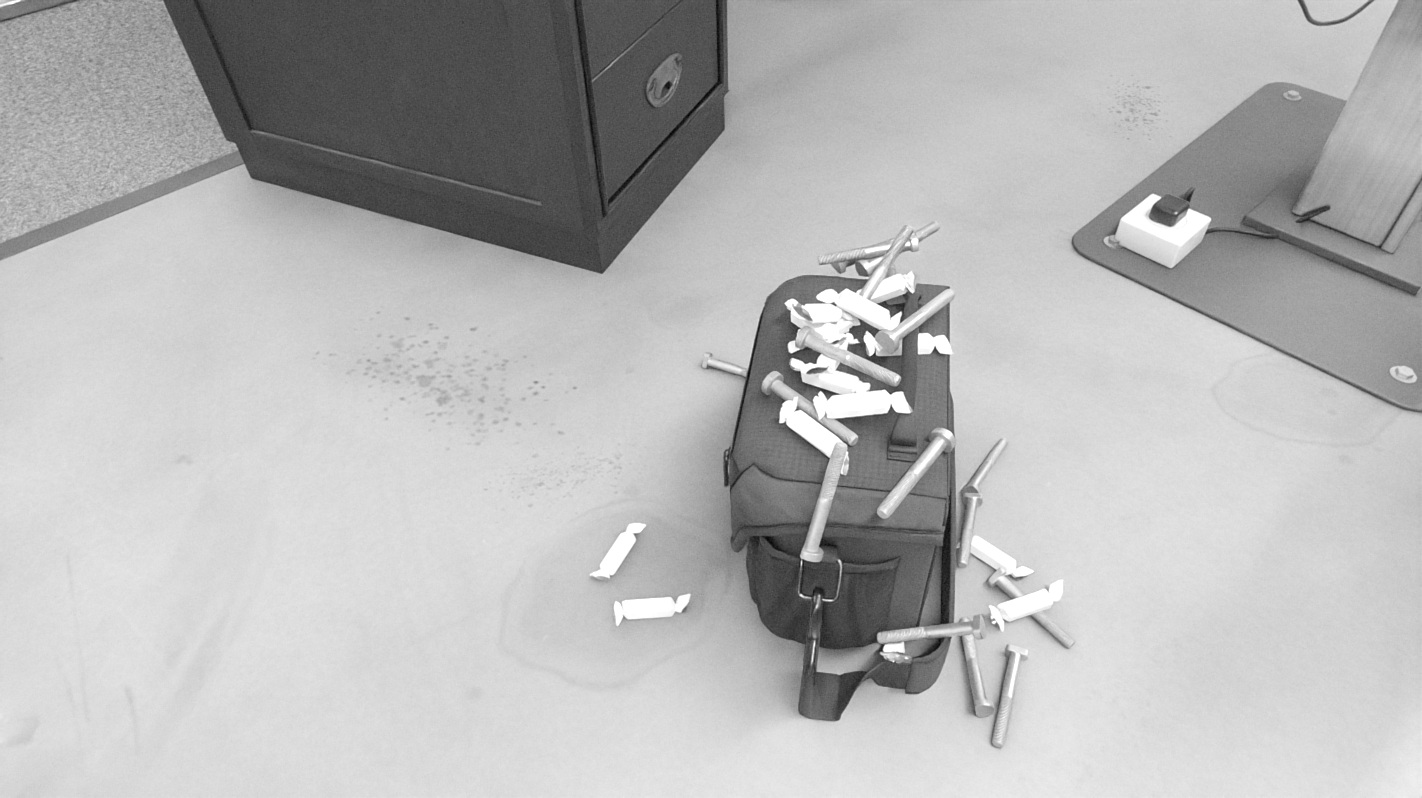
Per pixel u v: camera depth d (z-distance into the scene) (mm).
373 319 1159
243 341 1135
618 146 1141
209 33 1208
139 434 1028
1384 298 1134
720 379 1069
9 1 1827
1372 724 763
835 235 1262
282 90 1228
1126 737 760
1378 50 1072
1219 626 830
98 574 897
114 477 984
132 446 1015
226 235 1295
